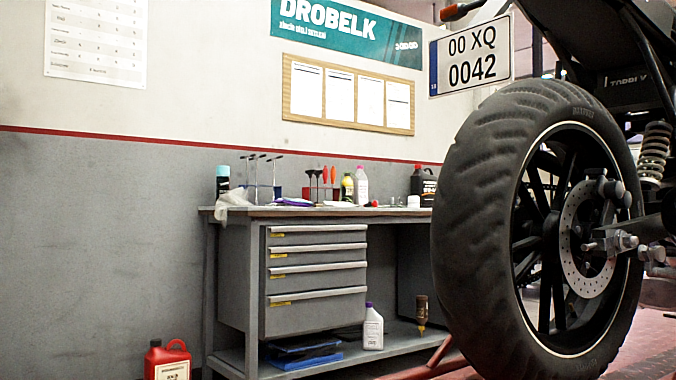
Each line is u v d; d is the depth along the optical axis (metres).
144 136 2.390
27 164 2.104
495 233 0.799
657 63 1.100
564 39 1.171
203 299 2.521
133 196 2.353
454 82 0.886
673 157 1.497
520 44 7.401
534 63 6.381
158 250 2.416
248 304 2.132
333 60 3.068
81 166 2.225
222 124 2.627
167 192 2.448
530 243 0.947
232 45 2.671
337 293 2.362
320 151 2.995
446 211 0.825
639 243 0.956
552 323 1.086
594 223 0.940
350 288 2.412
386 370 2.808
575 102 0.944
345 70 3.110
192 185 2.524
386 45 3.327
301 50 2.931
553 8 1.065
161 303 2.419
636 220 0.968
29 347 2.093
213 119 2.598
